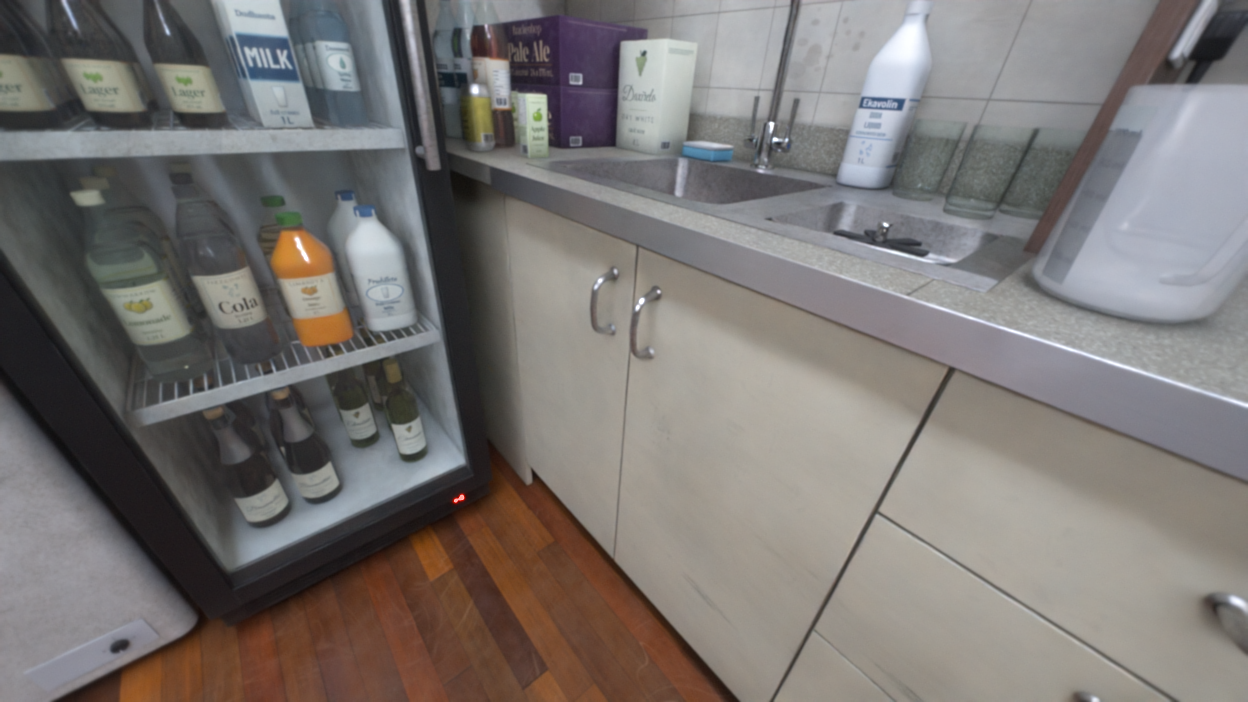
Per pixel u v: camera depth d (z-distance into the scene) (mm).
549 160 930
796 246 474
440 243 828
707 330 576
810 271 418
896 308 371
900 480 440
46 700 789
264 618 973
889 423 431
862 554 500
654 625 1000
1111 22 611
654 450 755
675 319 615
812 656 614
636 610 1027
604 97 1123
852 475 479
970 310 346
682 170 1060
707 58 1087
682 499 736
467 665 913
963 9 718
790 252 454
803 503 543
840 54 869
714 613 769
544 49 1045
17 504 653
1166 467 296
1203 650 310
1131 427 285
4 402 609
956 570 425
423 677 891
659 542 837
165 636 875
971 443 381
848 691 583
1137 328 332
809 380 483
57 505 683
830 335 449
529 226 844
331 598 1017
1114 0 604
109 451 647
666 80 1012
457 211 1090
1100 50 626
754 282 469
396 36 657
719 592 738
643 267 633
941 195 793
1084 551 344
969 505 398
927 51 695
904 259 446
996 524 386
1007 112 716
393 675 892
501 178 818
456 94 1142
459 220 1098
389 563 1097
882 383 424
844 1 838
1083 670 370
